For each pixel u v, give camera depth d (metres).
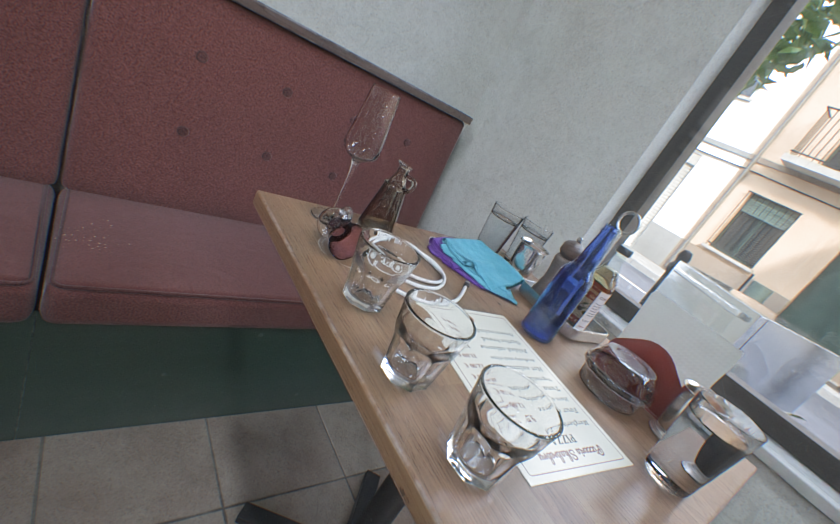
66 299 0.730
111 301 0.772
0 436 0.870
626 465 0.526
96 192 0.984
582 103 1.217
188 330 0.952
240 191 1.165
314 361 1.235
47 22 0.804
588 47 1.226
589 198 1.164
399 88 1.279
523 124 1.365
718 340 0.692
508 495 0.388
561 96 1.272
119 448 0.976
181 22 0.912
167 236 0.979
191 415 1.110
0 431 0.864
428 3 1.231
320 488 1.131
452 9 1.278
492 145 1.453
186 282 0.876
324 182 1.289
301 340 1.156
